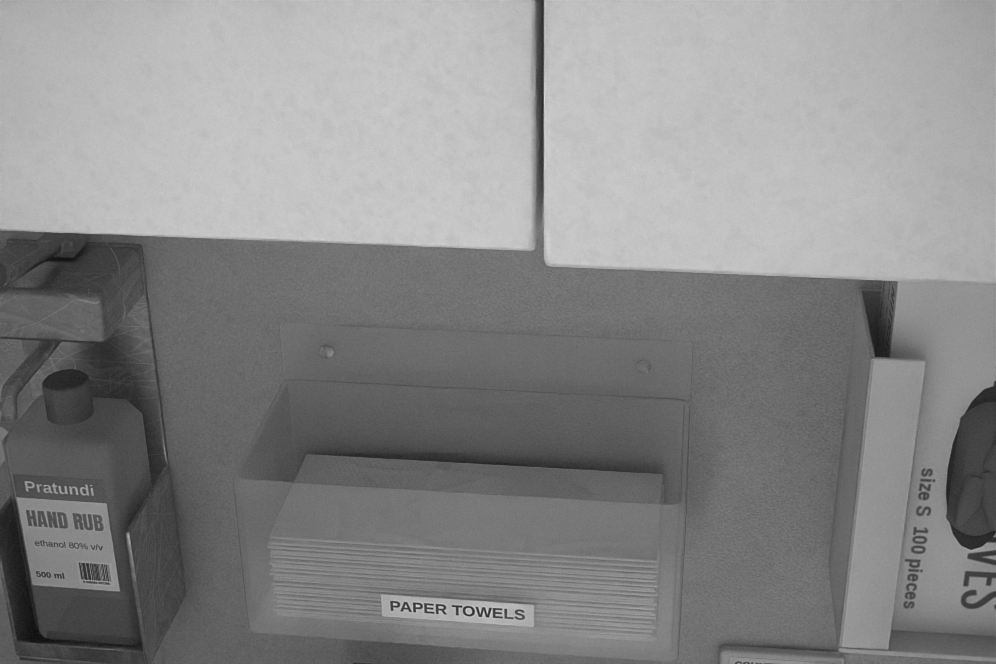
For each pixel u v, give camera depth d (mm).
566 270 936
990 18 495
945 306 837
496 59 538
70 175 579
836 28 503
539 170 568
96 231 588
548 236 550
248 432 1018
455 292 952
